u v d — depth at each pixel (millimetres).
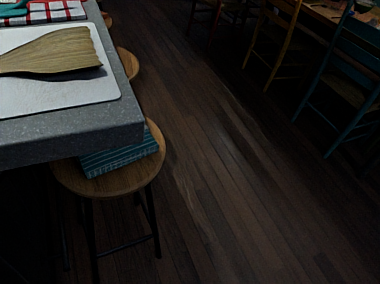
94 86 407
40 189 1128
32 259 771
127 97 405
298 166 1646
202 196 1396
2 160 321
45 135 328
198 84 2141
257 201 1418
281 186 1513
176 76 2182
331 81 1610
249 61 2567
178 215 1298
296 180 1561
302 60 2795
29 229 813
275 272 1149
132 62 1027
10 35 494
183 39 2710
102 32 554
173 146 1622
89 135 353
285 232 1302
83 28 503
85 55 467
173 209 1318
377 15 1878
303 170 1627
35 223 907
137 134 389
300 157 1707
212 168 1543
